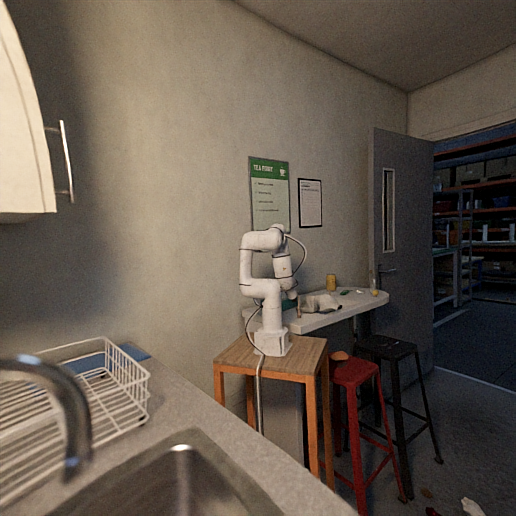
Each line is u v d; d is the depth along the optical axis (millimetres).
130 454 685
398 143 2416
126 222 1346
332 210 2271
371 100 2531
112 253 1315
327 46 2078
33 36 1166
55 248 1191
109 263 1309
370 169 2248
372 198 2253
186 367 1554
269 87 1840
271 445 680
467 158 9536
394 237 2438
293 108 1973
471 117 2575
